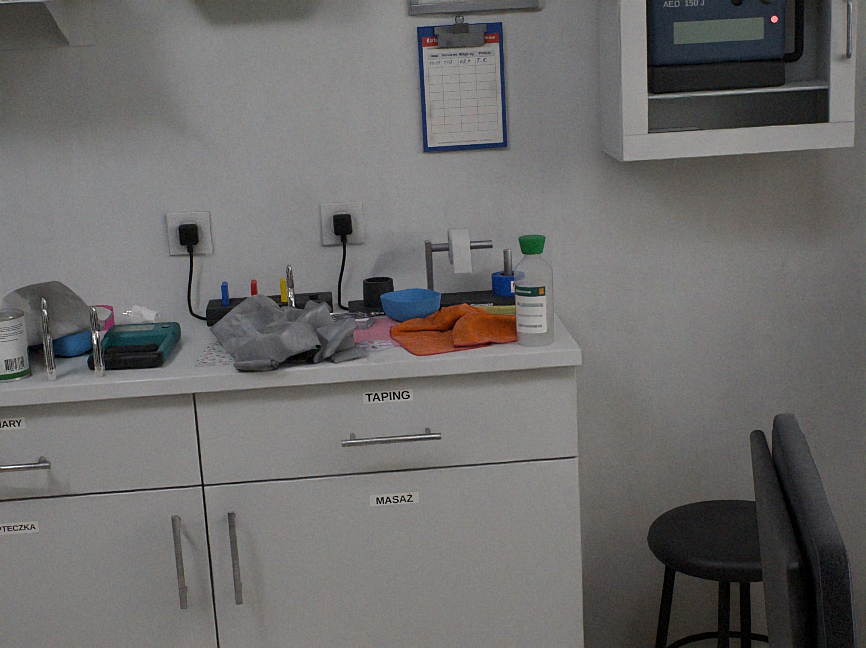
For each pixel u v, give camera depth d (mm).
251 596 2440
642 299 2847
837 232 2845
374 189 2753
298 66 2686
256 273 2774
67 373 2379
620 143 2585
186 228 2709
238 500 2396
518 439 2409
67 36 2617
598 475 2930
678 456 2933
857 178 2821
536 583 2475
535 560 2464
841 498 2984
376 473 2407
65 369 2405
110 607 2425
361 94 2707
